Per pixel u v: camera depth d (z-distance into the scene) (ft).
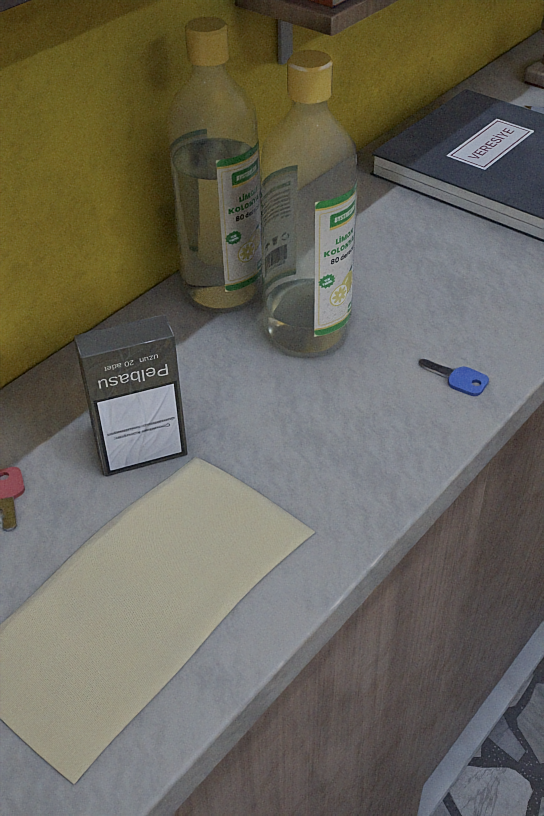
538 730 4.578
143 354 1.850
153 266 2.503
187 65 2.274
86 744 1.596
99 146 2.167
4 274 2.112
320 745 2.337
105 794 1.539
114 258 2.371
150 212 2.401
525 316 2.411
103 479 2.031
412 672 2.743
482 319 2.405
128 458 2.021
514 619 4.039
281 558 1.869
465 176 2.764
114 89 2.127
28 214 2.090
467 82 3.365
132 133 2.230
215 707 1.646
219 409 2.181
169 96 2.273
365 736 2.642
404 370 2.270
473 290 2.492
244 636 1.748
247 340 2.358
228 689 1.671
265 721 1.951
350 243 2.135
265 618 1.775
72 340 2.382
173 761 1.577
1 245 2.069
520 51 3.543
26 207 2.077
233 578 1.836
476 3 3.231
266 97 2.563
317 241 2.068
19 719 1.630
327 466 2.050
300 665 1.780
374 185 2.875
